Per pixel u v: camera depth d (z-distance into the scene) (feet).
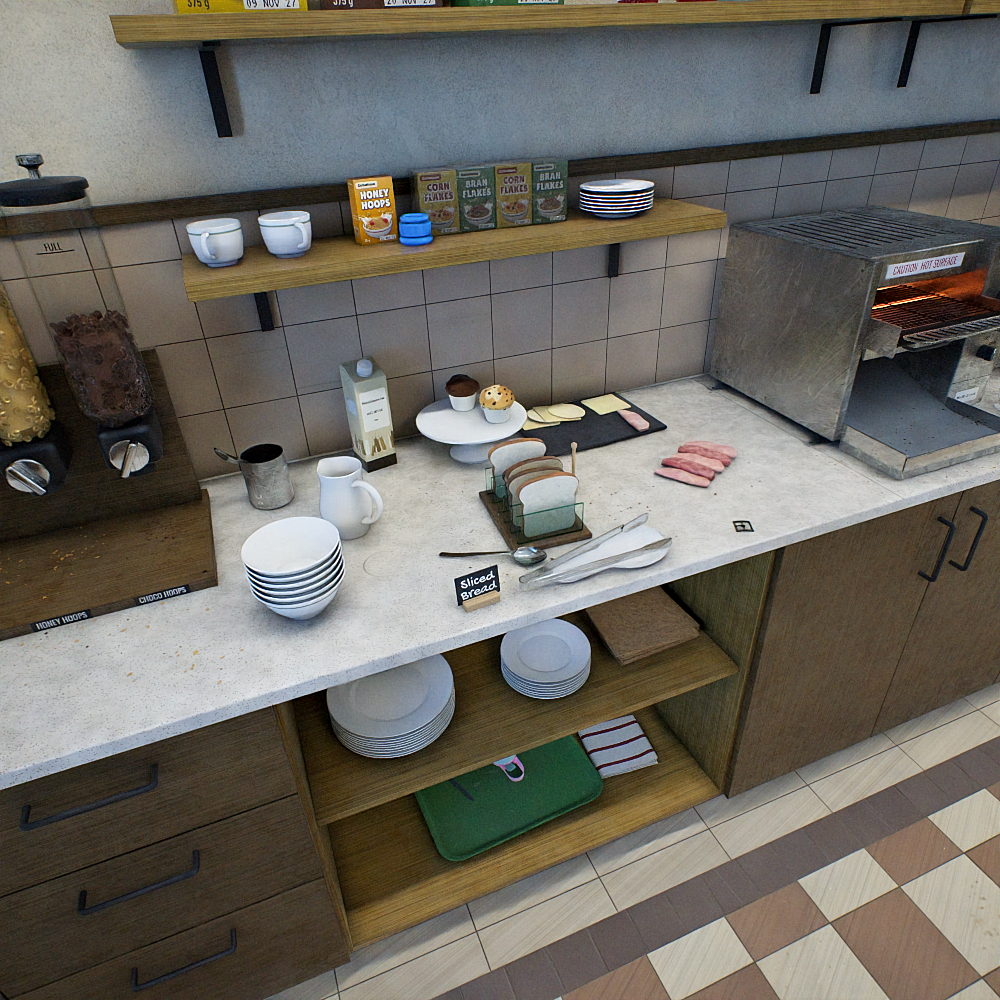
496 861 5.086
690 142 5.036
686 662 4.894
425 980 4.790
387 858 5.140
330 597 3.478
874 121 5.531
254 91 3.911
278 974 4.354
